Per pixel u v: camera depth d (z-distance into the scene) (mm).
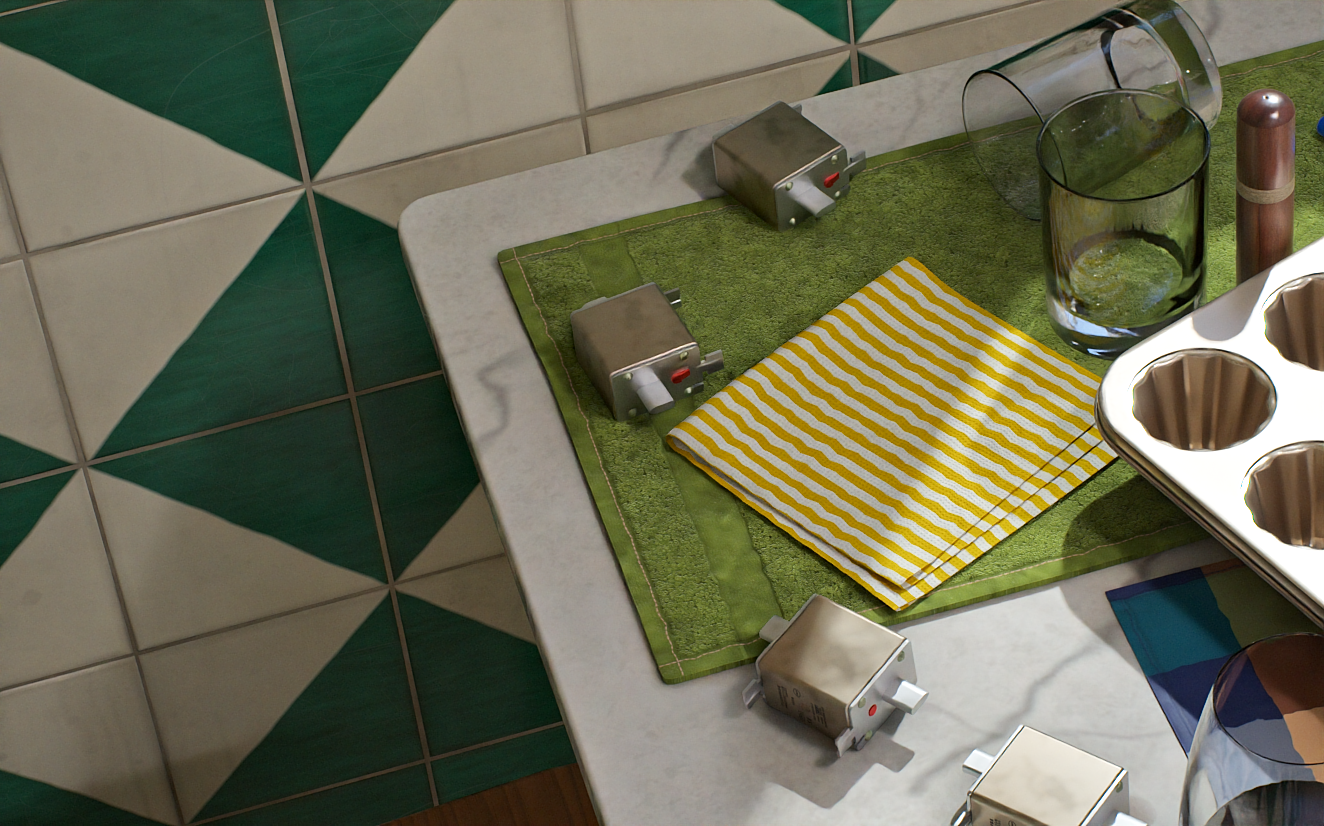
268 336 2116
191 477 2167
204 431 2149
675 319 1815
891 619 1706
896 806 1635
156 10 1960
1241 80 1944
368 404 2167
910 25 2095
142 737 2286
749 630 1710
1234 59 1962
